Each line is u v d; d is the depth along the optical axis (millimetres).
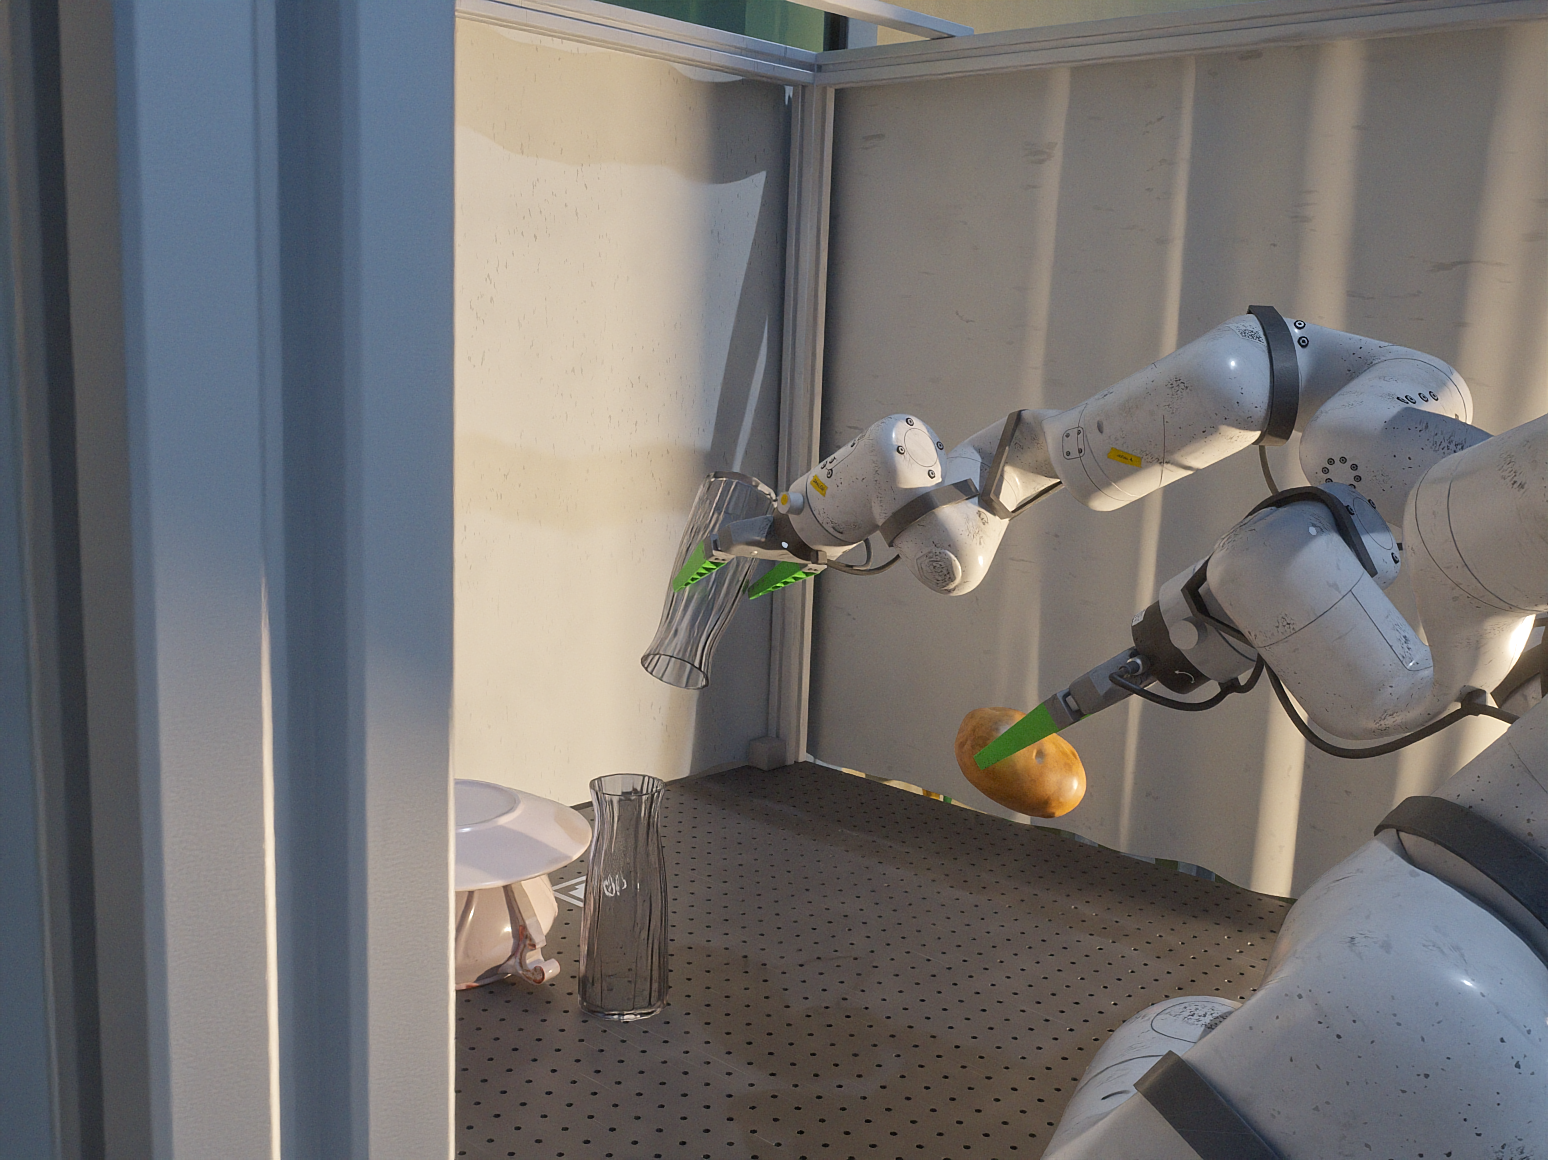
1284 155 1598
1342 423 978
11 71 165
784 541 1316
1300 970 464
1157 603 989
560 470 1809
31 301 169
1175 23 1607
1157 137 1694
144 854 162
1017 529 1861
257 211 160
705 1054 1272
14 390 145
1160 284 1704
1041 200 1795
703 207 1919
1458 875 502
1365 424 969
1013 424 1243
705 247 1932
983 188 1855
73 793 179
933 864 1741
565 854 1384
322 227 171
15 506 146
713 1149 1128
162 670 159
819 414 2045
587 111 1760
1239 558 841
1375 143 1539
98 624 164
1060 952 1509
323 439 176
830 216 2030
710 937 1512
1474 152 1472
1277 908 1648
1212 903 1655
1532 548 656
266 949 173
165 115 151
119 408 155
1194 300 1688
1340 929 472
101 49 150
